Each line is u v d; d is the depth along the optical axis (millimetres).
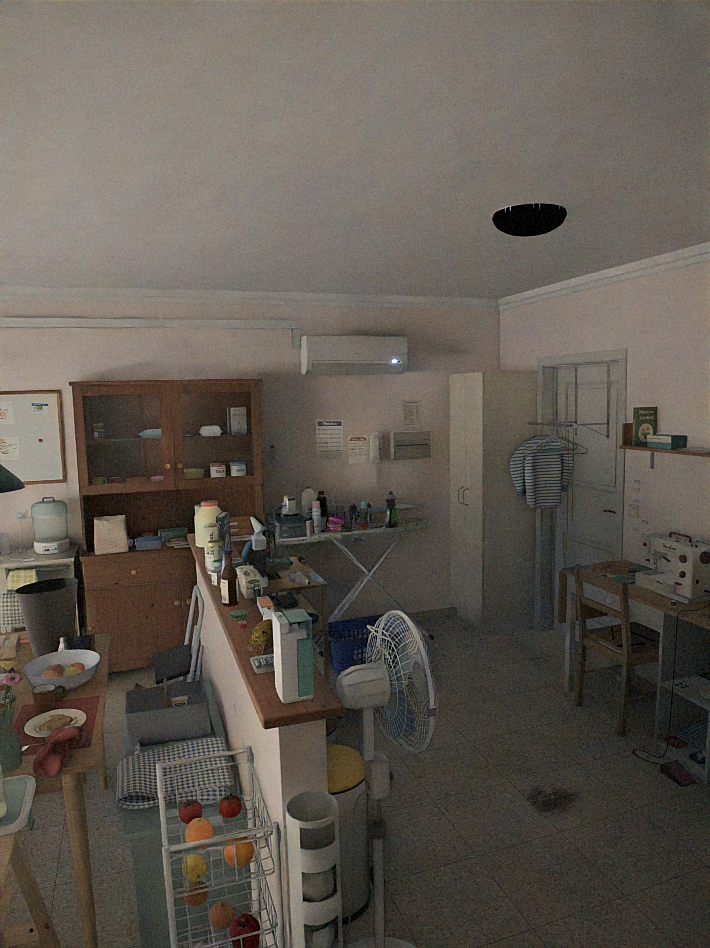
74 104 1617
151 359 4456
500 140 1936
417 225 2914
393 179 2281
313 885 1490
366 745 1828
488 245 3329
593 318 4223
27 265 3495
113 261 3483
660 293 3664
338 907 1512
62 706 2299
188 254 3379
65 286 4170
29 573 3869
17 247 3085
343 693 1774
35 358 4215
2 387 4168
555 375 4798
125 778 2199
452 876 2442
